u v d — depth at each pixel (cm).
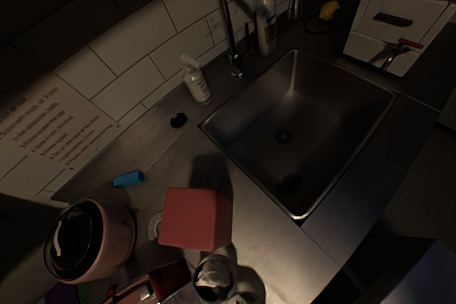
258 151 64.8
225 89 55.4
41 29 24.7
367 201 30.6
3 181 33.2
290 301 26.2
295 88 73.3
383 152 34.1
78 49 30.2
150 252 36.1
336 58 51.0
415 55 34.6
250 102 60.4
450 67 39.3
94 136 43.4
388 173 31.9
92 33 30.2
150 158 49.2
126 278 34.2
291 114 69.1
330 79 54.9
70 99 34.3
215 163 43.5
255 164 62.6
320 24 62.0
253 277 29.5
